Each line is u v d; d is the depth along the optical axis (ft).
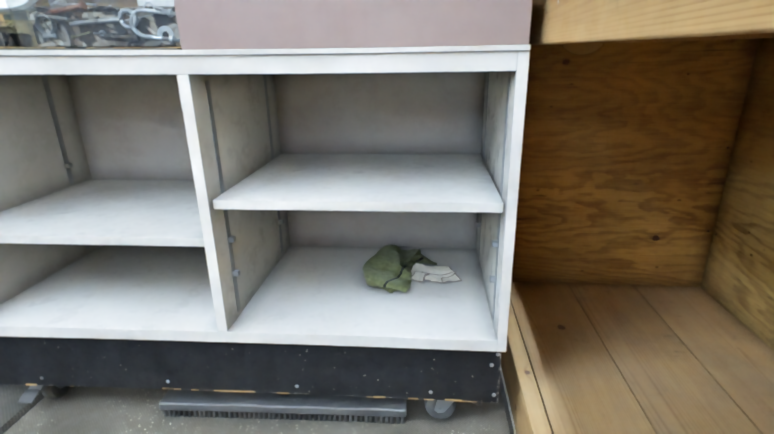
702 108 4.394
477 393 3.473
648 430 3.135
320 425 3.777
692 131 4.467
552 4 2.462
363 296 3.898
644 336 4.136
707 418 3.236
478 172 3.747
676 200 4.694
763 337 4.068
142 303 3.857
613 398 3.416
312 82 4.380
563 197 4.776
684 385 3.544
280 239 4.618
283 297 3.905
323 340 3.400
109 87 4.556
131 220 3.617
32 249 4.193
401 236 4.820
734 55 4.229
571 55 4.331
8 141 3.952
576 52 4.320
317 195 3.218
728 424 3.187
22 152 4.082
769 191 4.014
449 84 4.285
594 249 4.933
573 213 4.823
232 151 3.485
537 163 4.683
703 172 4.584
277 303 3.814
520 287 4.997
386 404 3.788
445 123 4.404
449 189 3.306
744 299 4.305
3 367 3.749
